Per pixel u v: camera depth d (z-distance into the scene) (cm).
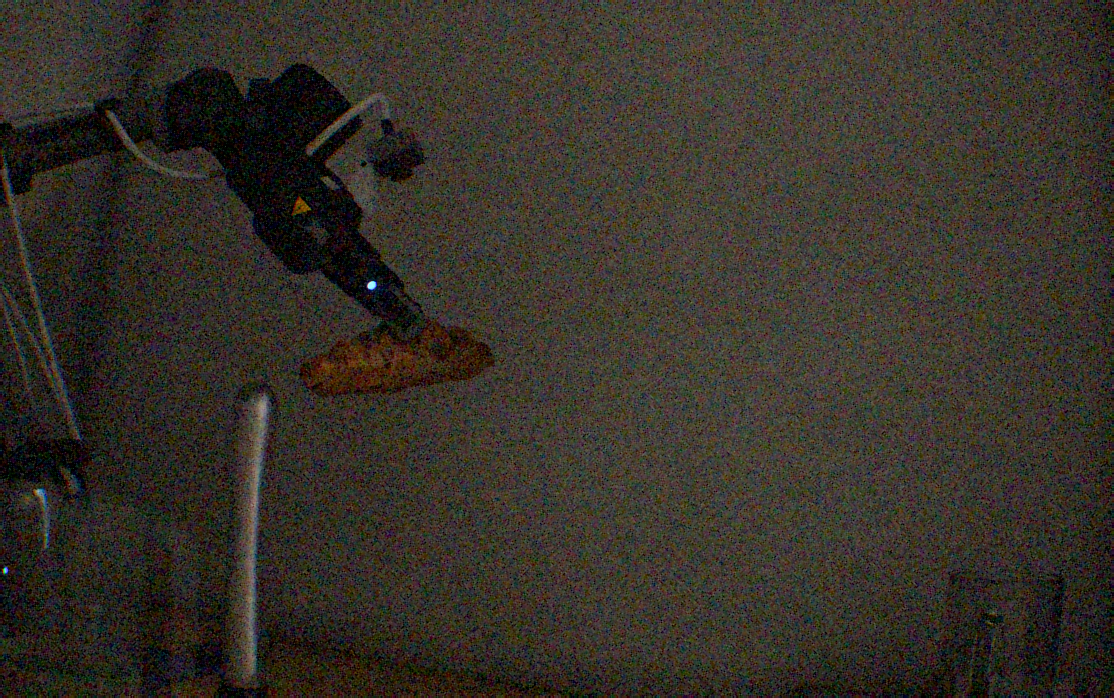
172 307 95.2
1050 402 73.8
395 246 89.3
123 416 94.9
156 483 92.4
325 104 67.5
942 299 77.1
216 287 94.0
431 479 84.8
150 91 101.5
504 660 80.8
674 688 77.2
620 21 87.5
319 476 87.6
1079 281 74.6
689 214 83.0
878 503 75.8
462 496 83.9
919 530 74.7
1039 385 74.2
